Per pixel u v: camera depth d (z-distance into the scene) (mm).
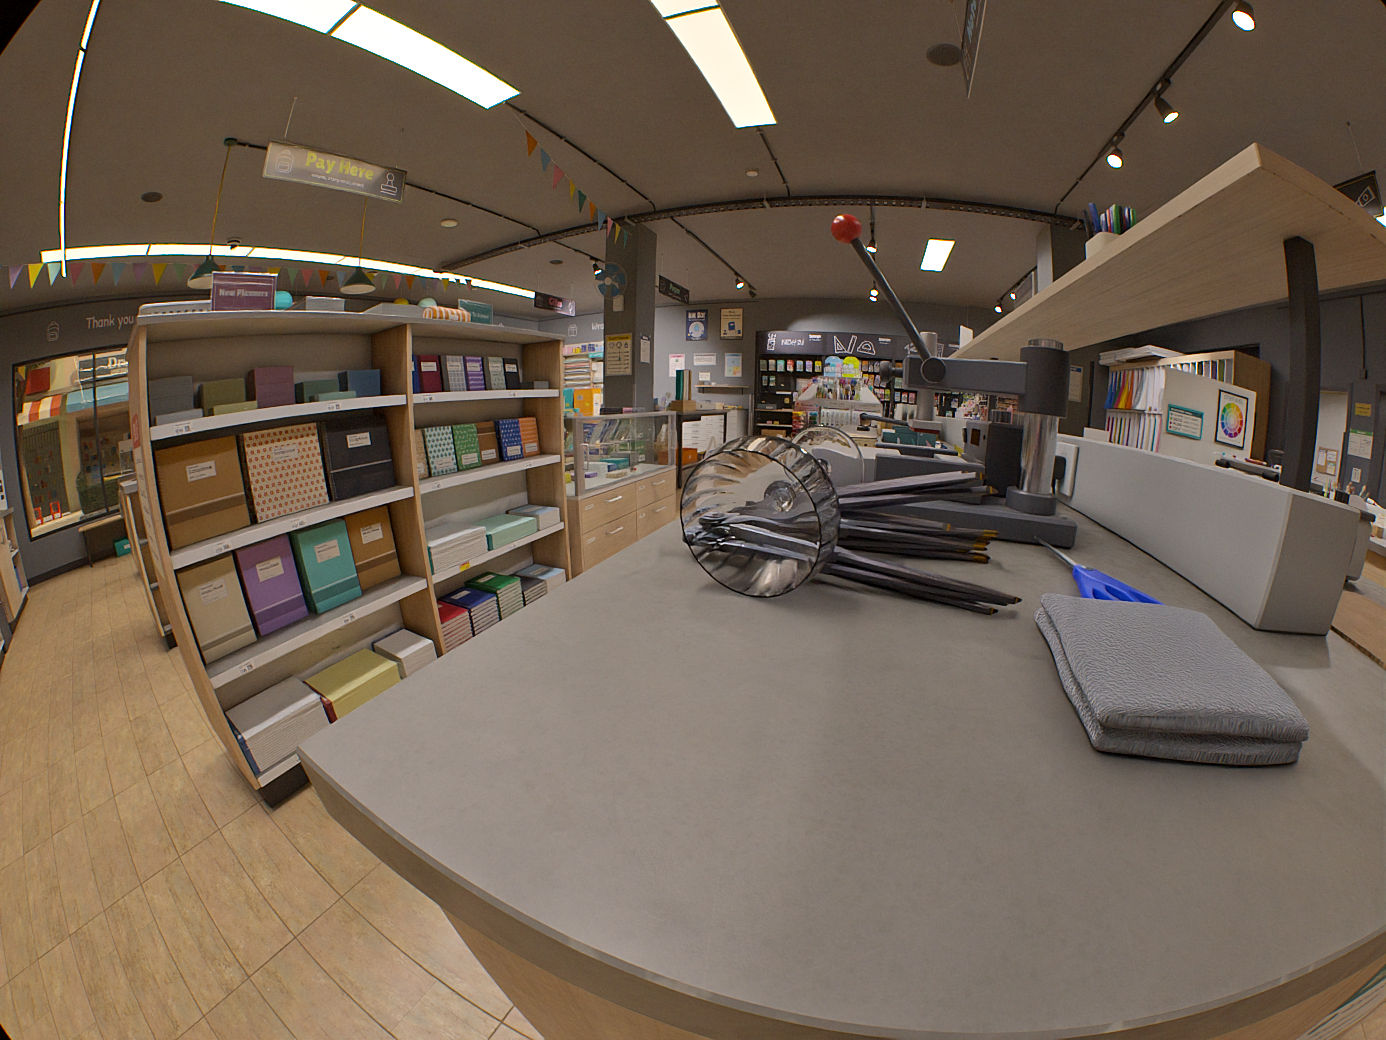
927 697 190
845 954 84
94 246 1074
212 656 776
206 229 1973
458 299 6908
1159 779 115
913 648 233
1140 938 62
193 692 1175
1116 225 457
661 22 1373
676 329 8653
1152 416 4676
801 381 8055
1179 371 2113
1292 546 178
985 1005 62
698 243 5014
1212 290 311
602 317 9081
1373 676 102
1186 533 318
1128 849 92
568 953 88
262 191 1907
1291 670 149
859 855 114
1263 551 204
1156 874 79
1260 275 219
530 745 158
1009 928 81
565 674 206
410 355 1234
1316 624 173
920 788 138
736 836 123
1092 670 157
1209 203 173
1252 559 217
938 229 3815
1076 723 159
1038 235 3305
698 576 331
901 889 101
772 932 92
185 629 647
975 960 75
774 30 1420
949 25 1144
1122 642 173
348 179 1725
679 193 3569
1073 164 1971
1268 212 132
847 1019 67
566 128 2335
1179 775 113
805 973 80
